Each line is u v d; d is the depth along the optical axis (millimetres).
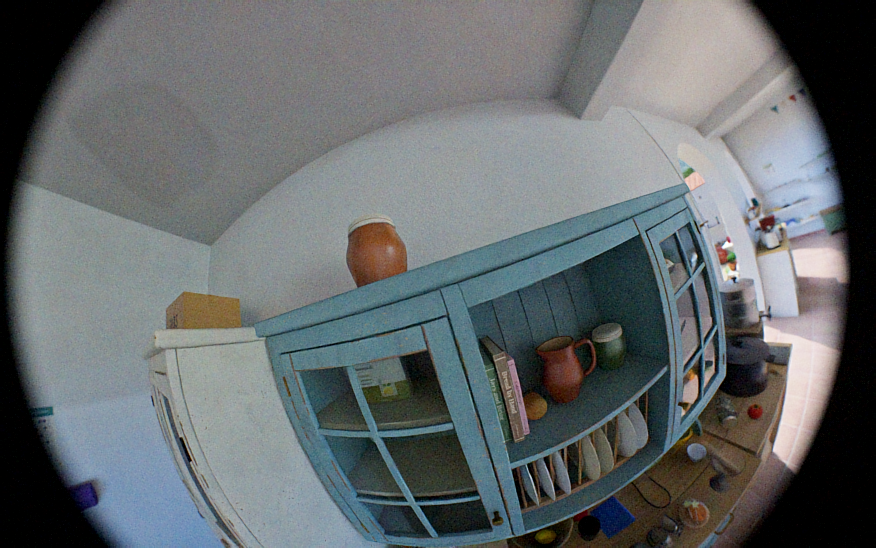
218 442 106
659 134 525
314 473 240
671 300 193
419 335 279
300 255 684
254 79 273
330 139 732
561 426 238
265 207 812
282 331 295
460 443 228
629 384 216
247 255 764
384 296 272
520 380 455
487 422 231
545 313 485
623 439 180
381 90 569
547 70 500
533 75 545
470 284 283
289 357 302
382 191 678
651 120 558
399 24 292
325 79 427
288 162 736
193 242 736
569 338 364
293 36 208
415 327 282
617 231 254
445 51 433
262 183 760
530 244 255
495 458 209
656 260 222
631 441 157
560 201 566
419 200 645
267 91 348
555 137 627
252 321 671
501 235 576
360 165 732
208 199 590
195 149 325
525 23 275
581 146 599
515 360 472
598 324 441
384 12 235
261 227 781
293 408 278
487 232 585
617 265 339
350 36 293
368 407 270
